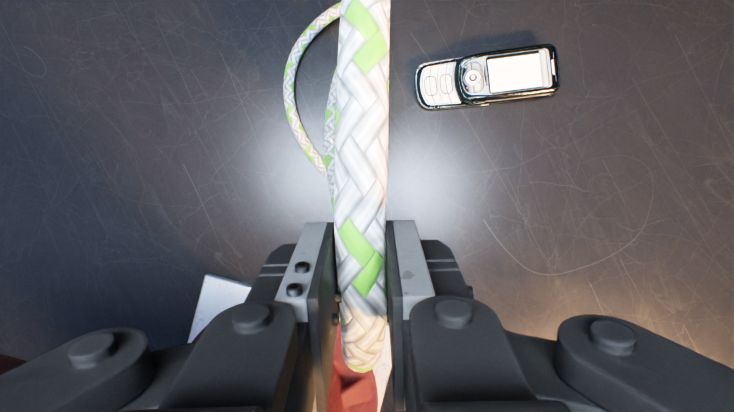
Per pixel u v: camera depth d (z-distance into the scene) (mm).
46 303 463
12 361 149
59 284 462
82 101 458
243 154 451
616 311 435
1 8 460
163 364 59
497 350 51
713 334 431
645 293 433
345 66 88
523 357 57
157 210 456
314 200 448
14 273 464
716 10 426
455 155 440
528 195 437
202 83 451
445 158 441
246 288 443
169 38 452
